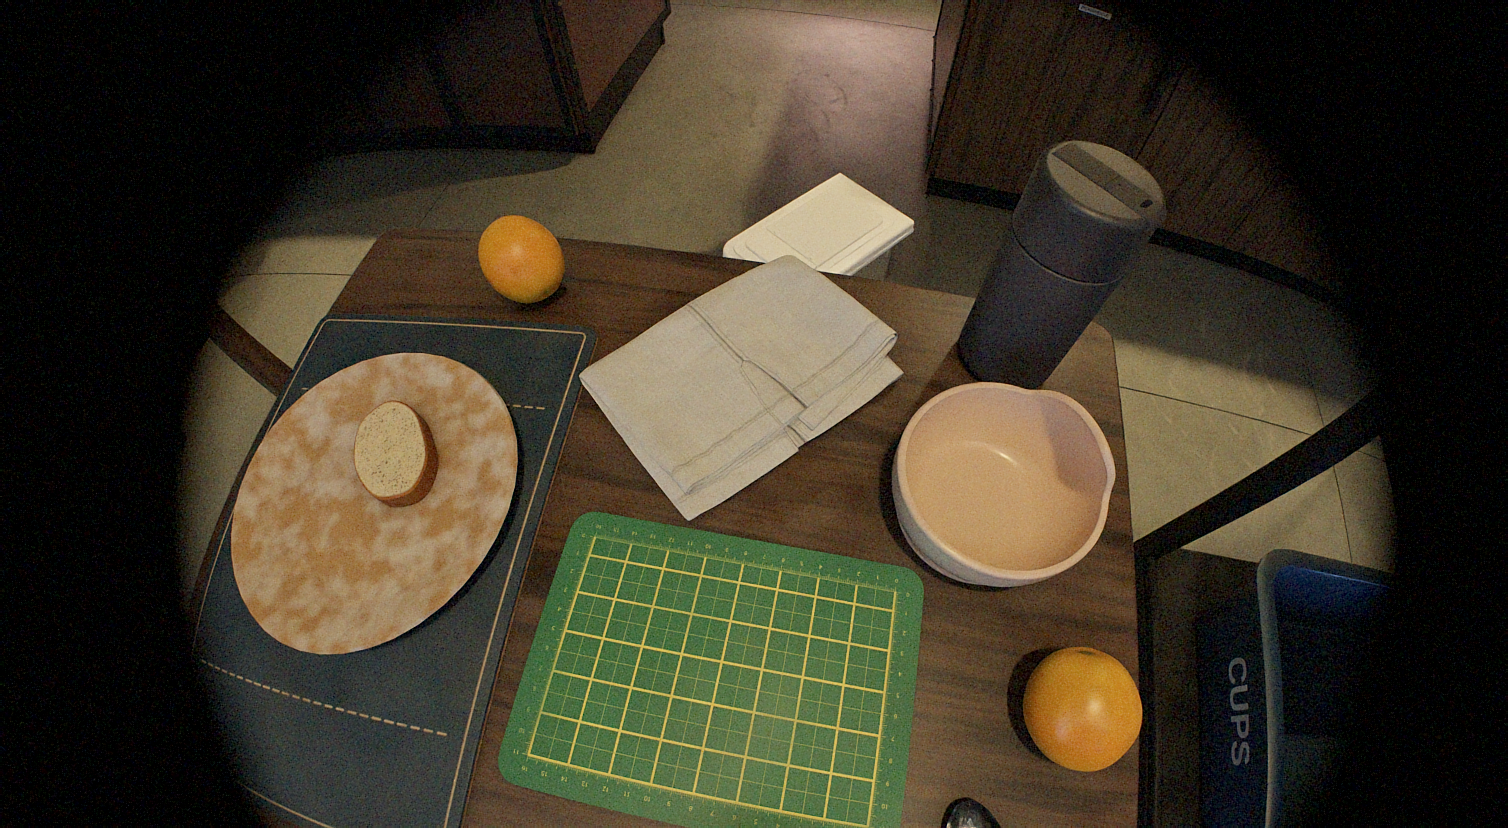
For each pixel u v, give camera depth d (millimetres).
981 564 294
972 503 361
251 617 321
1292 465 393
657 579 344
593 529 356
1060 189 265
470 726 304
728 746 308
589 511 363
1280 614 557
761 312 420
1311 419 1327
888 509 369
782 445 381
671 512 365
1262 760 419
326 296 1400
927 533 301
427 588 321
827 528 363
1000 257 330
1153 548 577
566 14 1234
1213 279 1512
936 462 372
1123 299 1453
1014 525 356
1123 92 1118
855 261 1087
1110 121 1196
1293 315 1481
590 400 397
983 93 1216
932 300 442
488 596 334
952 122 1303
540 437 378
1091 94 1148
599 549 351
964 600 347
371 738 298
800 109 1748
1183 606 578
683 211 1529
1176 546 557
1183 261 1534
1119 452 392
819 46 1935
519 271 383
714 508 366
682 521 362
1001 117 1262
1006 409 357
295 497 349
